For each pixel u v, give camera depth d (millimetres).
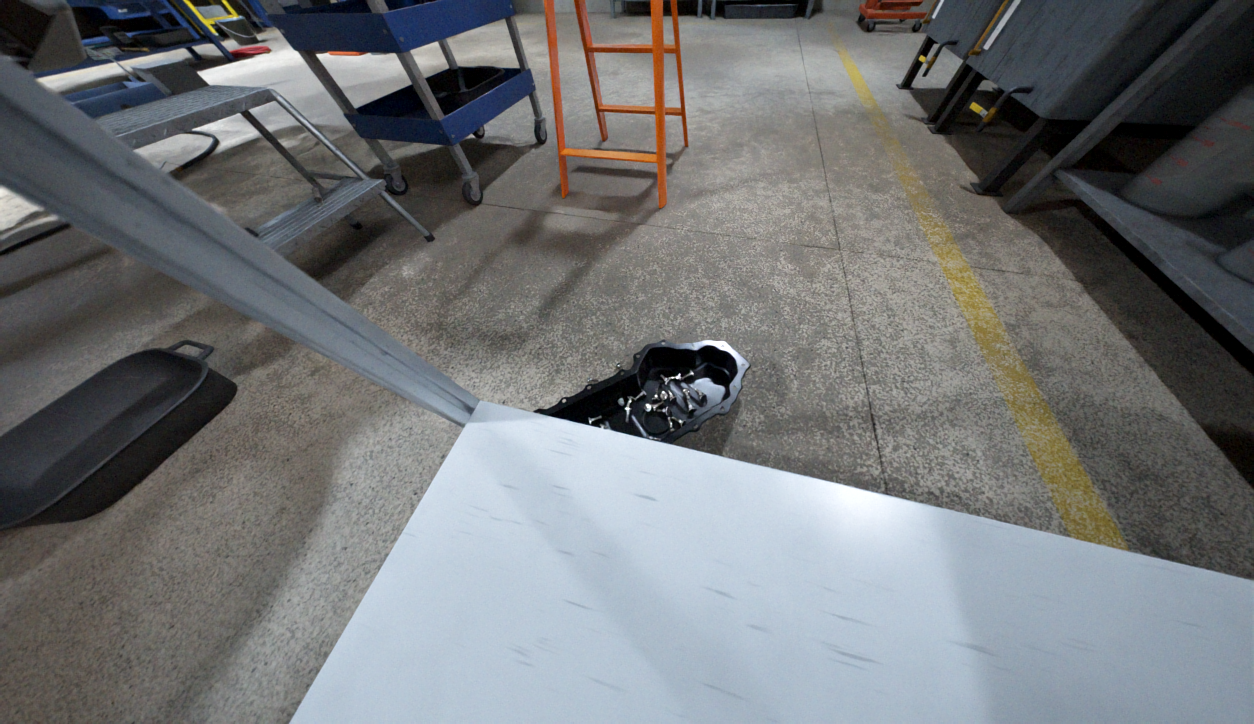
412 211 1300
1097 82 905
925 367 761
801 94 2014
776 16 3669
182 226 200
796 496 404
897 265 988
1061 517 563
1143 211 834
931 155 1434
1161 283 900
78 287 1072
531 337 864
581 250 1095
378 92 2402
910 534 375
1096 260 969
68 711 461
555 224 1201
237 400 775
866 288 931
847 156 1459
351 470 660
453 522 401
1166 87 879
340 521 602
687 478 423
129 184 178
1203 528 546
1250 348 587
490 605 349
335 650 331
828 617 333
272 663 485
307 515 611
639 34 3413
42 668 491
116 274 1109
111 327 948
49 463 686
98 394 733
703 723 292
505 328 887
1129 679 298
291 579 549
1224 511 560
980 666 307
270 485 648
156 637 508
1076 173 966
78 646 505
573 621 338
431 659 324
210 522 609
